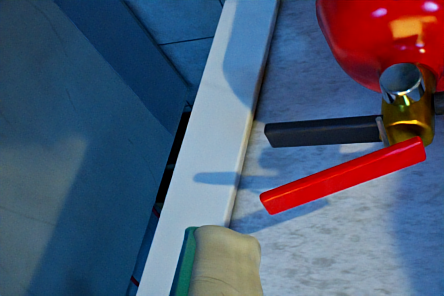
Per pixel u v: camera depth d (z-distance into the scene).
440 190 0.469
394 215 0.472
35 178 1.484
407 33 0.407
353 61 0.445
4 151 1.408
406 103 0.387
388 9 0.404
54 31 1.594
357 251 0.466
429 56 0.409
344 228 0.482
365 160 0.383
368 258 0.459
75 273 1.571
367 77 0.453
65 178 1.575
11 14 1.470
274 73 0.621
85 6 1.712
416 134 0.390
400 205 0.475
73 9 1.666
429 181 0.478
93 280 1.628
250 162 0.562
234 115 0.588
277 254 0.492
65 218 1.560
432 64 0.408
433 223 0.455
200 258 0.084
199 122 0.602
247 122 0.577
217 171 0.554
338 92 0.571
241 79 0.615
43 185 1.504
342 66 0.464
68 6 1.650
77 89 1.650
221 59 0.647
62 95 1.596
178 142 2.274
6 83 1.434
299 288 0.466
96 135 1.699
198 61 2.056
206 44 1.976
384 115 0.397
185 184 0.559
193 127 0.601
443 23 0.398
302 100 0.583
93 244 1.643
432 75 0.410
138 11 1.914
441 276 0.429
